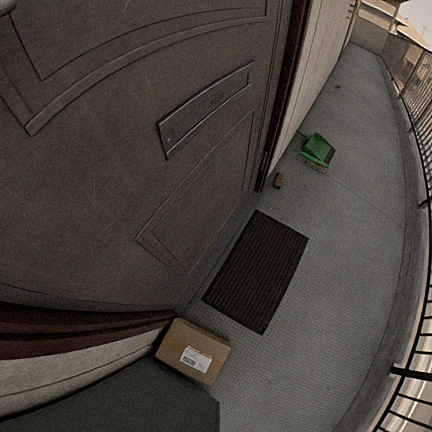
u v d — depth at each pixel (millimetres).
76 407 190
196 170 355
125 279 319
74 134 123
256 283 873
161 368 618
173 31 136
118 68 118
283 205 1058
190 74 200
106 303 289
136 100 161
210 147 361
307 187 1112
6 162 77
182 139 264
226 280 882
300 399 613
